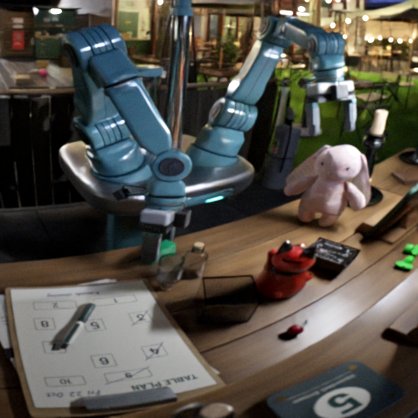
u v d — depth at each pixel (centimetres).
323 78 68.1
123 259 53.7
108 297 39.8
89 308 35.6
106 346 26.9
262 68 98.0
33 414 9.9
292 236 58.9
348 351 12.7
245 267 49.1
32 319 32.0
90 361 23.2
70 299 38.5
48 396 14.4
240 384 11.4
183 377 19.5
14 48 1134.9
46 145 200.9
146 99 58.5
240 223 67.3
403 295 19.3
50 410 11.3
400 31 1317.1
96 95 71.4
